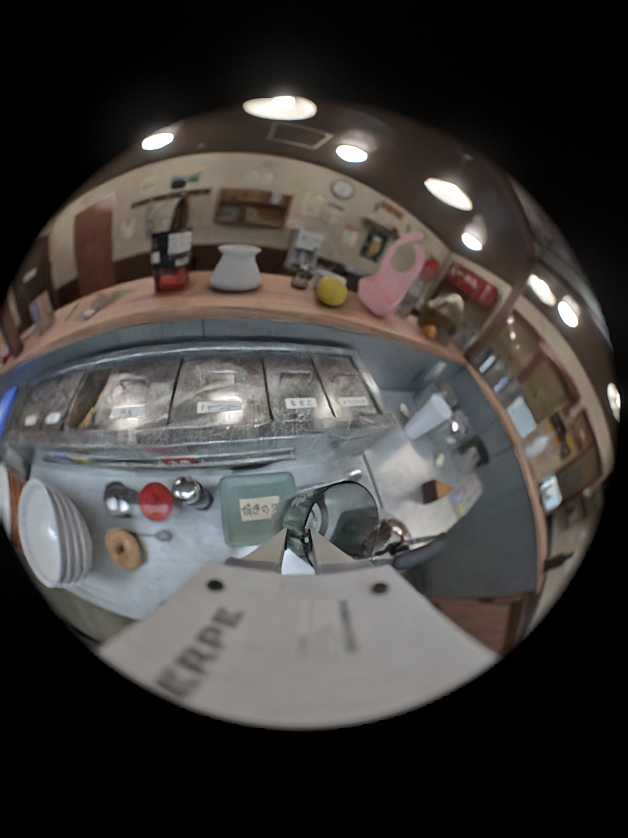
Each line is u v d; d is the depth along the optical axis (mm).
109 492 189
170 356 295
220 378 297
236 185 812
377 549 219
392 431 558
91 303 210
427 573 748
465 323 657
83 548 90
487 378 592
